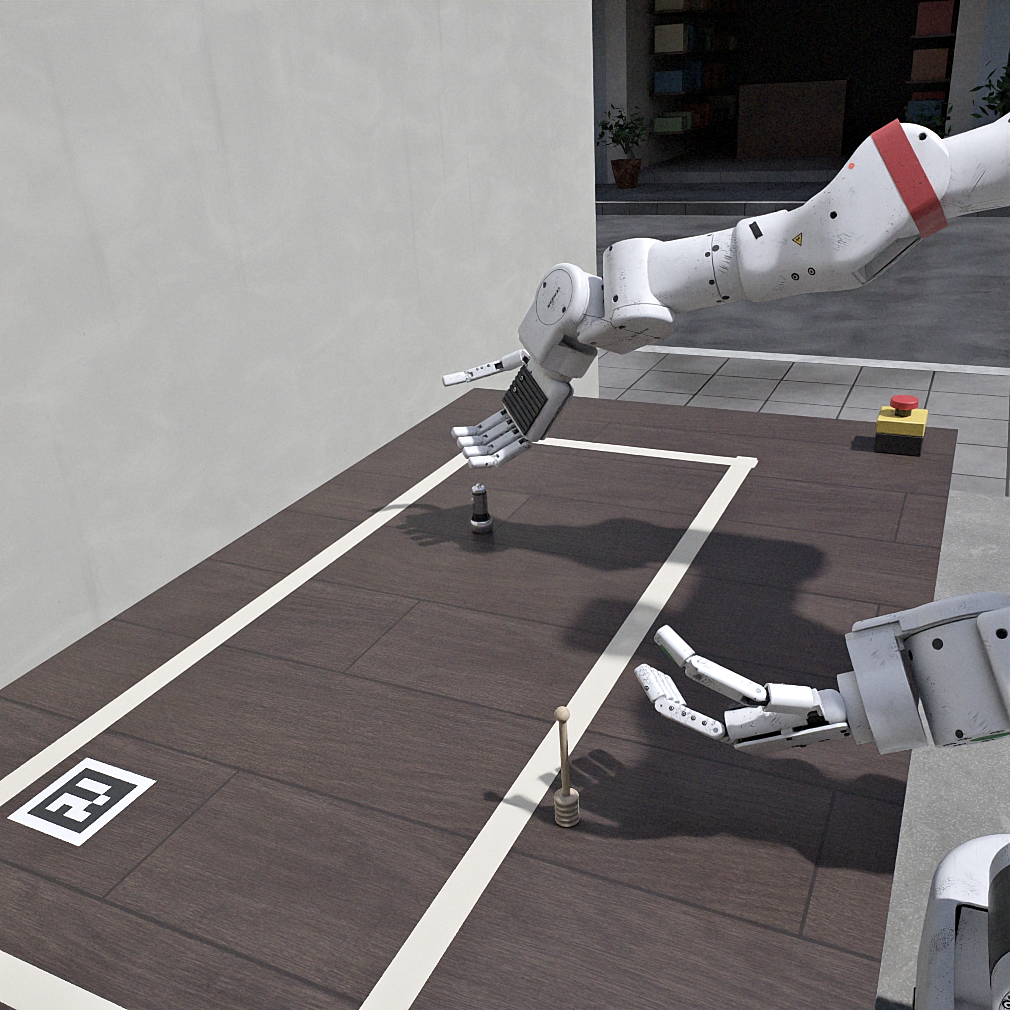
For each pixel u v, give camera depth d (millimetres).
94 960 699
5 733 958
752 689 670
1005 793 1828
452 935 701
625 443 1601
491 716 939
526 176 2736
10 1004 668
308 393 1965
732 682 672
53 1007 664
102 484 1522
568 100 2926
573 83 2943
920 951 1194
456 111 2345
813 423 1638
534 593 1156
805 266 962
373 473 1541
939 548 1203
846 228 930
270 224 1796
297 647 1075
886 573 1153
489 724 928
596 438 1630
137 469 1583
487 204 2549
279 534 1350
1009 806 1796
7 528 1380
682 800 817
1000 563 2640
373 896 740
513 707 950
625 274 1055
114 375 1516
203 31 1588
